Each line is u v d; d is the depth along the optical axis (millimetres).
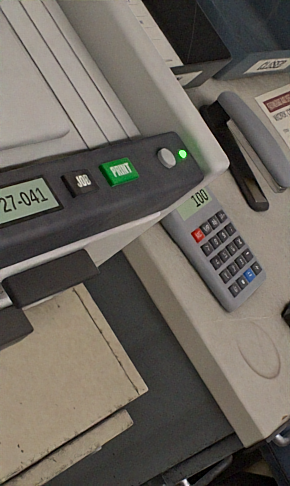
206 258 1099
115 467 1154
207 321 1068
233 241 1154
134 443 1134
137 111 901
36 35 867
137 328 1101
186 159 867
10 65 795
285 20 1551
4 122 752
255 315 1138
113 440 1148
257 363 1092
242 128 1253
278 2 1552
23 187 697
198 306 1071
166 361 1091
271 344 1130
